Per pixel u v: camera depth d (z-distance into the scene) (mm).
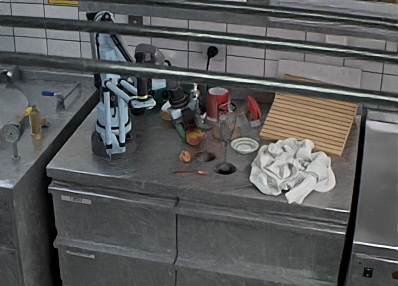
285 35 2736
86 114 2992
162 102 2881
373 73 2681
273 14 722
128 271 2668
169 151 2574
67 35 3067
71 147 2633
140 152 2578
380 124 2664
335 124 2531
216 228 2439
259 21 2386
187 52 2919
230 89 2892
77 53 3094
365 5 2168
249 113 2681
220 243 2464
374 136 2588
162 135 2676
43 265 2783
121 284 2712
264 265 2460
